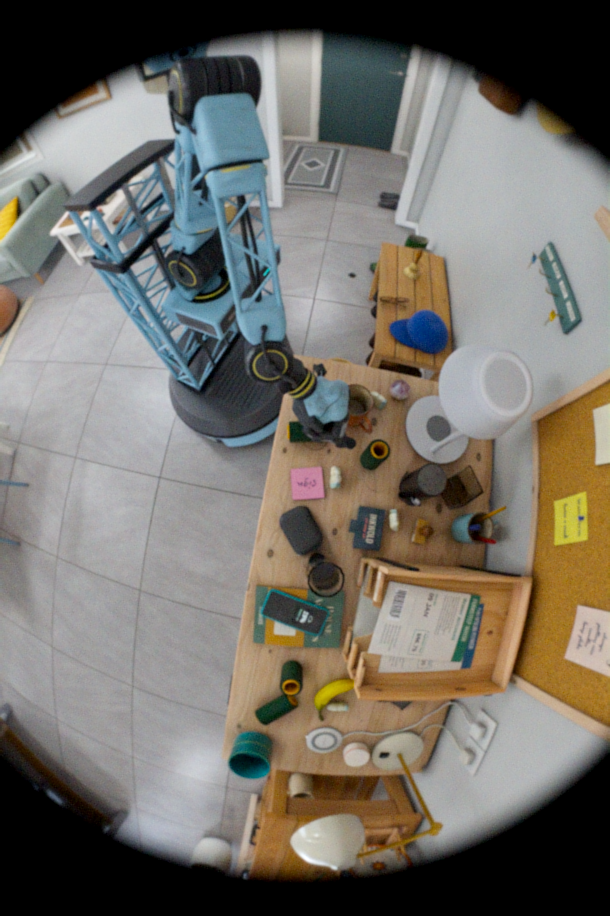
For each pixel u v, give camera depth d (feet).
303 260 6.095
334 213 6.538
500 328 2.721
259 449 5.159
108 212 4.837
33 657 4.142
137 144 4.418
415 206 5.818
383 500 2.572
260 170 0.950
